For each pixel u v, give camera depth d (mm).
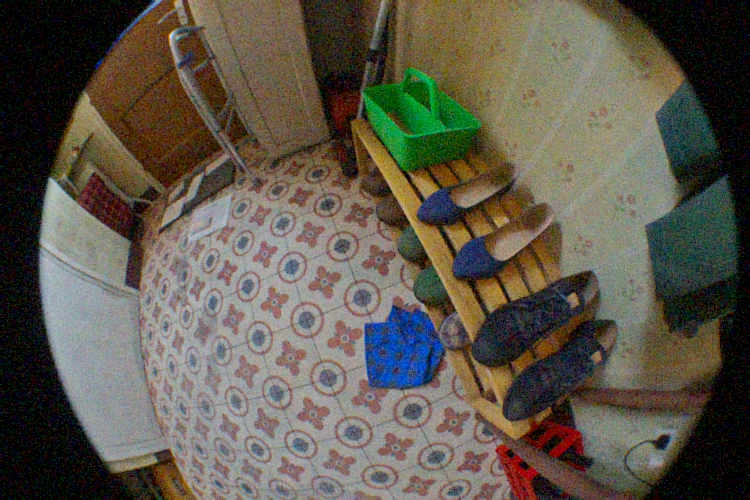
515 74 251
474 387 476
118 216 506
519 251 341
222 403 479
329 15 527
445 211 371
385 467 435
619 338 225
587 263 293
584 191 252
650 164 104
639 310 177
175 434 362
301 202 776
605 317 264
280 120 690
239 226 741
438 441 470
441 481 406
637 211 156
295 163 865
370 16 466
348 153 837
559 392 222
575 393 296
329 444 463
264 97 557
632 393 139
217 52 279
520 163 376
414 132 476
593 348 218
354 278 663
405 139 349
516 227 366
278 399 511
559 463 145
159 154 660
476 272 334
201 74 472
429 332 599
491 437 463
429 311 557
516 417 230
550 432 359
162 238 732
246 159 904
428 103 490
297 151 895
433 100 333
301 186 808
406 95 415
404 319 614
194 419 426
